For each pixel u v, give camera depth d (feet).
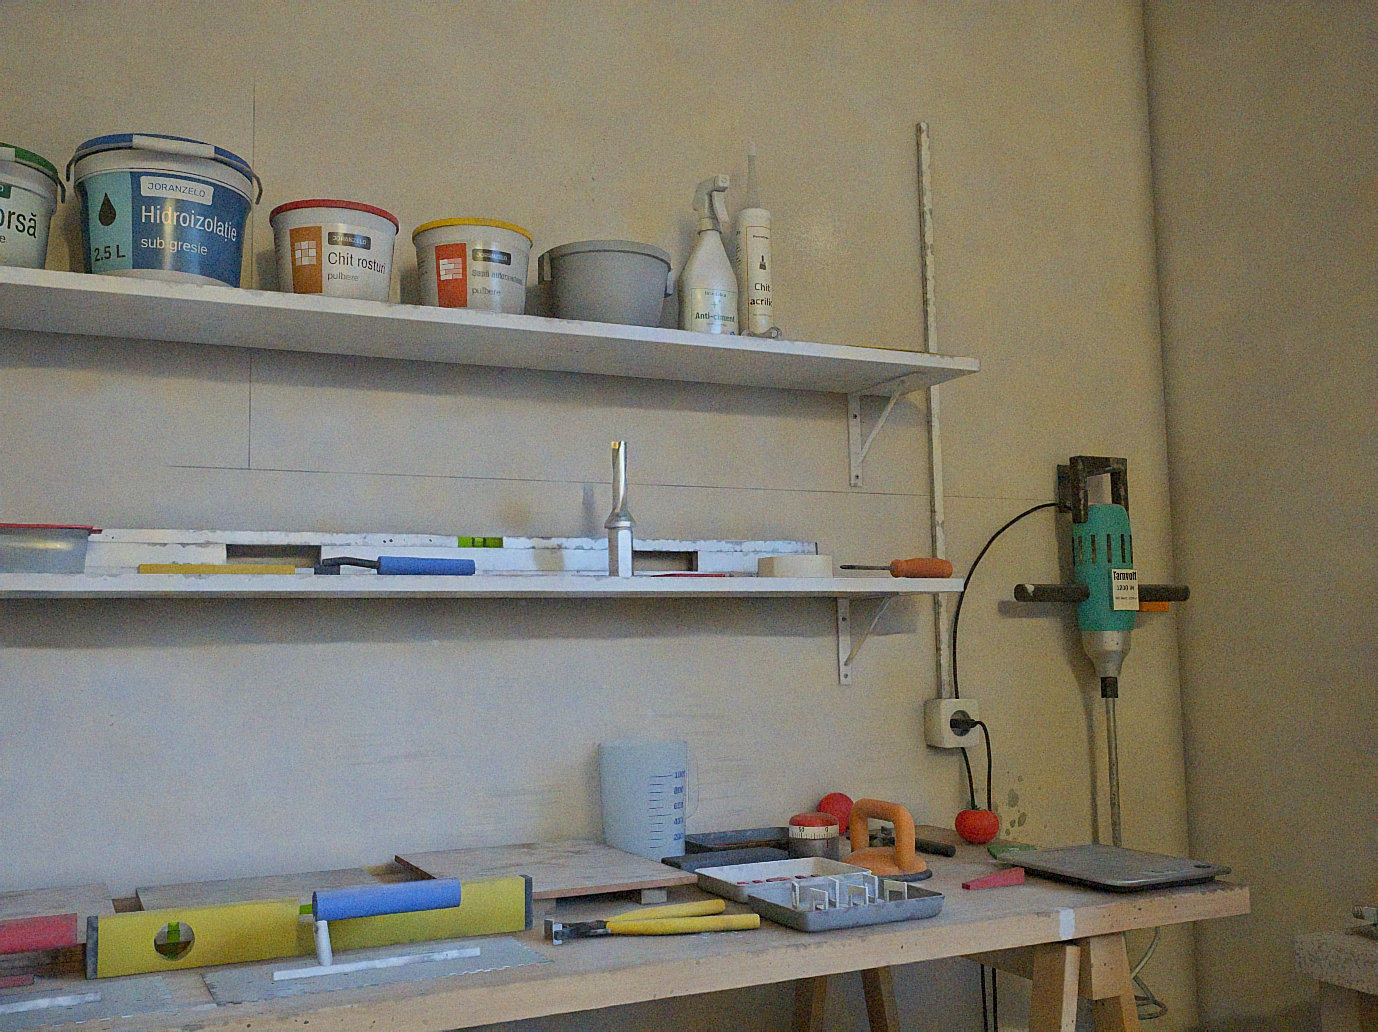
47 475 5.017
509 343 5.400
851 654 6.385
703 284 5.822
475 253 5.218
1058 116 7.418
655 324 5.602
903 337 6.808
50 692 4.951
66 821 4.932
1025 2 7.393
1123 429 7.402
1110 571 6.736
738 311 6.109
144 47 5.321
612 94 6.216
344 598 5.453
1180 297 7.467
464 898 4.180
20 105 5.102
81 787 4.965
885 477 6.675
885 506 6.658
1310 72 6.725
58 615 4.987
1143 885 4.656
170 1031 3.203
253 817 5.218
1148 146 7.699
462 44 5.914
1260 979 6.860
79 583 4.463
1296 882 6.678
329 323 5.016
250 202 4.979
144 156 4.640
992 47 7.257
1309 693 6.637
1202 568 7.275
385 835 5.432
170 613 5.158
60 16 5.195
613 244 5.427
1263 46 6.994
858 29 6.874
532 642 5.785
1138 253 7.582
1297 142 6.785
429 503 5.647
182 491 5.221
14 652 4.912
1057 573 7.097
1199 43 7.389
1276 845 6.792
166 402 5.227
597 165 6.146
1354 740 6.402
